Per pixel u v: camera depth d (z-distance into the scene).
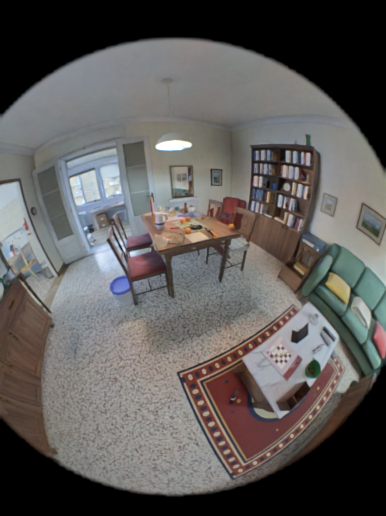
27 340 0.657
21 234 1.727
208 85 0.544
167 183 2.512
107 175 3.730
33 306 0.936
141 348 1.113
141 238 2.026
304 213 1.441
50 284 1.951
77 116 0.752
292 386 0.361
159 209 1.953
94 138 1.414
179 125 1.757
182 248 1.131
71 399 0.572
